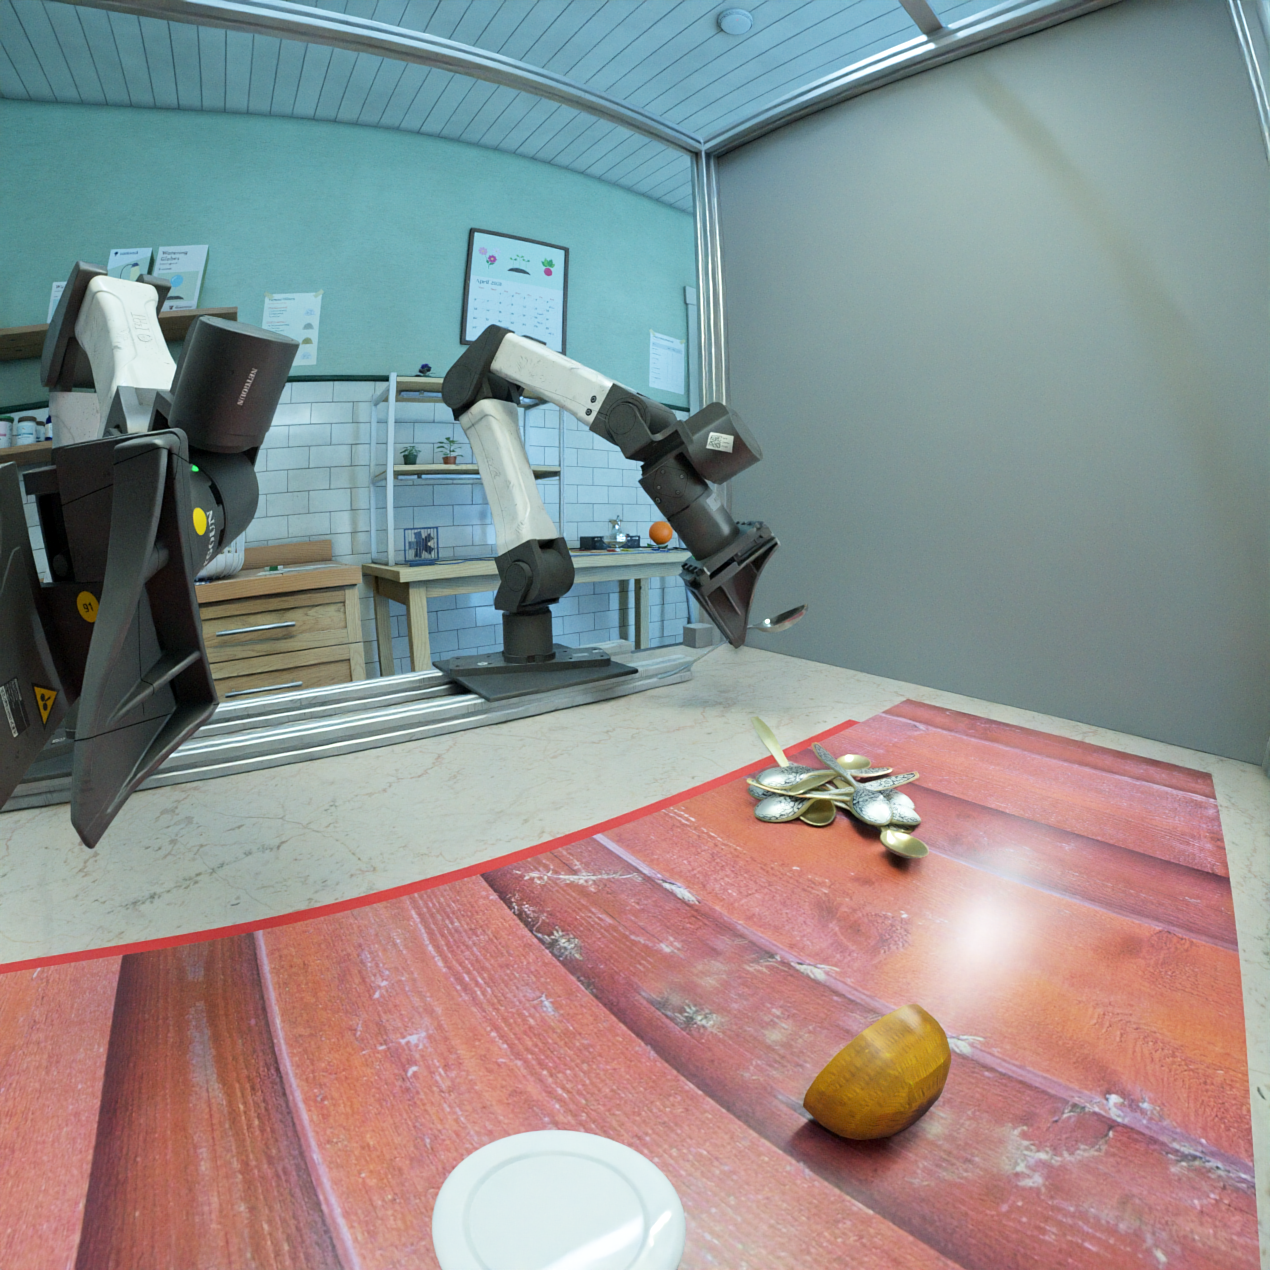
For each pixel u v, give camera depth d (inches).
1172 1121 3.44
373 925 10.23
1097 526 19.23
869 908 10.96
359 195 54.92
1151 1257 2.01
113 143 29.44
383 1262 3.17
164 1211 2.74
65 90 21.66
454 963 9.44
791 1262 3.45
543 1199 3.11
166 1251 2.31
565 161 70.84
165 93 29.41
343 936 9.68
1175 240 11.87
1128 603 18.43
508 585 25.39
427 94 47.21
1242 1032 4.12
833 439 30.59
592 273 81.62
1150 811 12.26
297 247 52.25
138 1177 2.99
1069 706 21.41
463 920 10.84
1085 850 11.33
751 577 22.98
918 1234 3.44
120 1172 2.93
